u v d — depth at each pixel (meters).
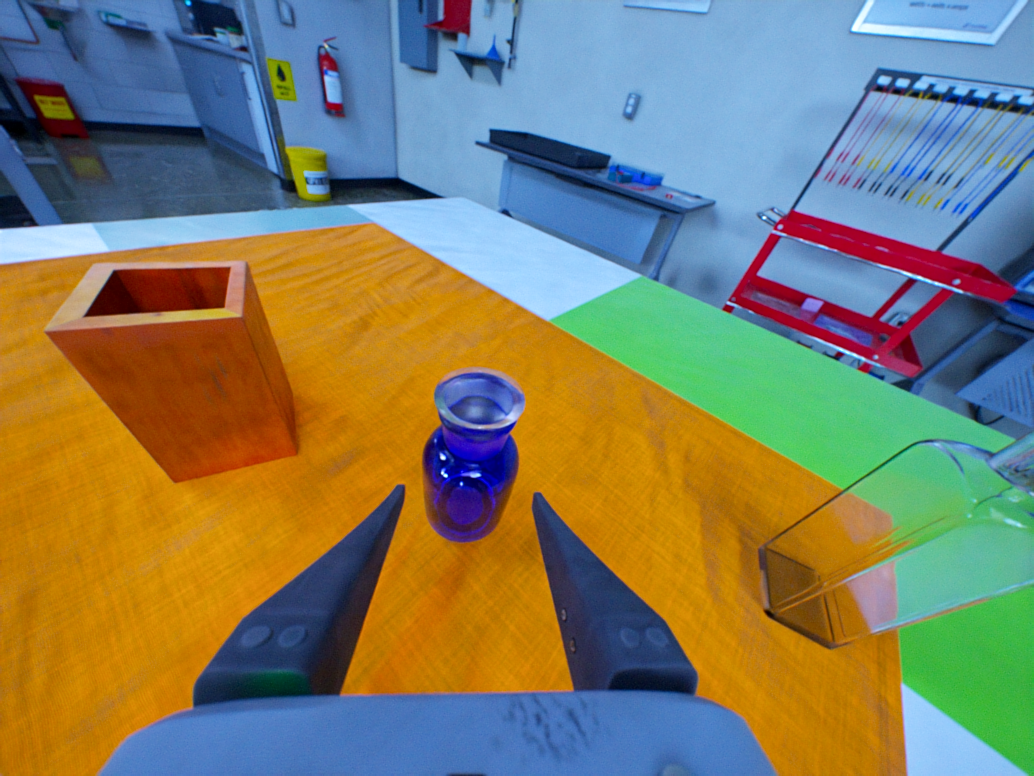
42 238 0.411
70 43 3.084
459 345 0.389
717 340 0.512
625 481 0.284
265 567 0.195
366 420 0.286
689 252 2.375
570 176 2.096
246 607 0.180
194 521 0.206
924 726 0.192
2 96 3.087
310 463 0.248
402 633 0.183
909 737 0.187
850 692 0.197
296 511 0.221
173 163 3.240
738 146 1.985
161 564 0.188
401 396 0.314
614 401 0.361
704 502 0.282
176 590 0.180
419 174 3.654
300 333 0.357
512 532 0.235
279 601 0.072
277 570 0.195
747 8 1.740
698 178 2.166
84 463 0.221
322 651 0.065
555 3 2.243
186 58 3.586
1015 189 1.483
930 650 0.224
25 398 0.248
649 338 0.480
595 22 2.154
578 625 0.086
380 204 0.725
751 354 0.496
